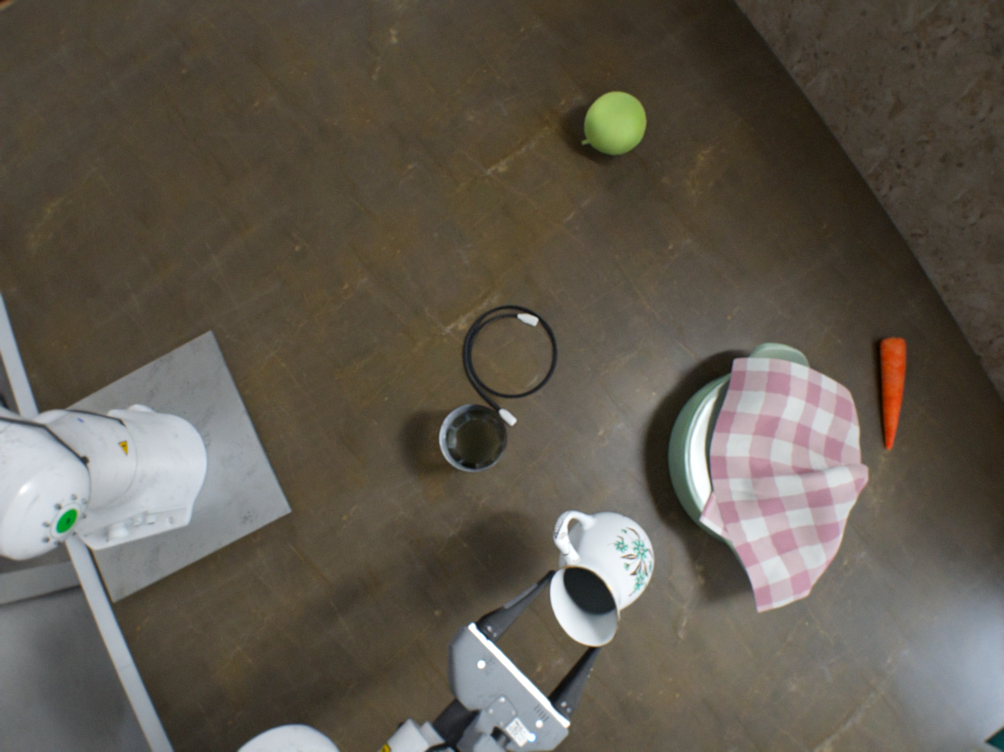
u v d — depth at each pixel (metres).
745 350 0.824
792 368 0.682
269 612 0.770
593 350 0.828
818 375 0.698
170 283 0.856
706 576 0.770
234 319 0.844
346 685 0.752
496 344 0.831
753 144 0.882
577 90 0.902
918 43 0.668
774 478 0.664
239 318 0.845
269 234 0.867
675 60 0.911
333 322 0.841
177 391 0.818
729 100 0.896
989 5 0.561
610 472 0.797
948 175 0.724
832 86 0.836
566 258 0.853
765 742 0.729
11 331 0.851
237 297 0.850
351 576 0.778
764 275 0.844
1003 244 0.692
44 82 0.928
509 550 0.781
